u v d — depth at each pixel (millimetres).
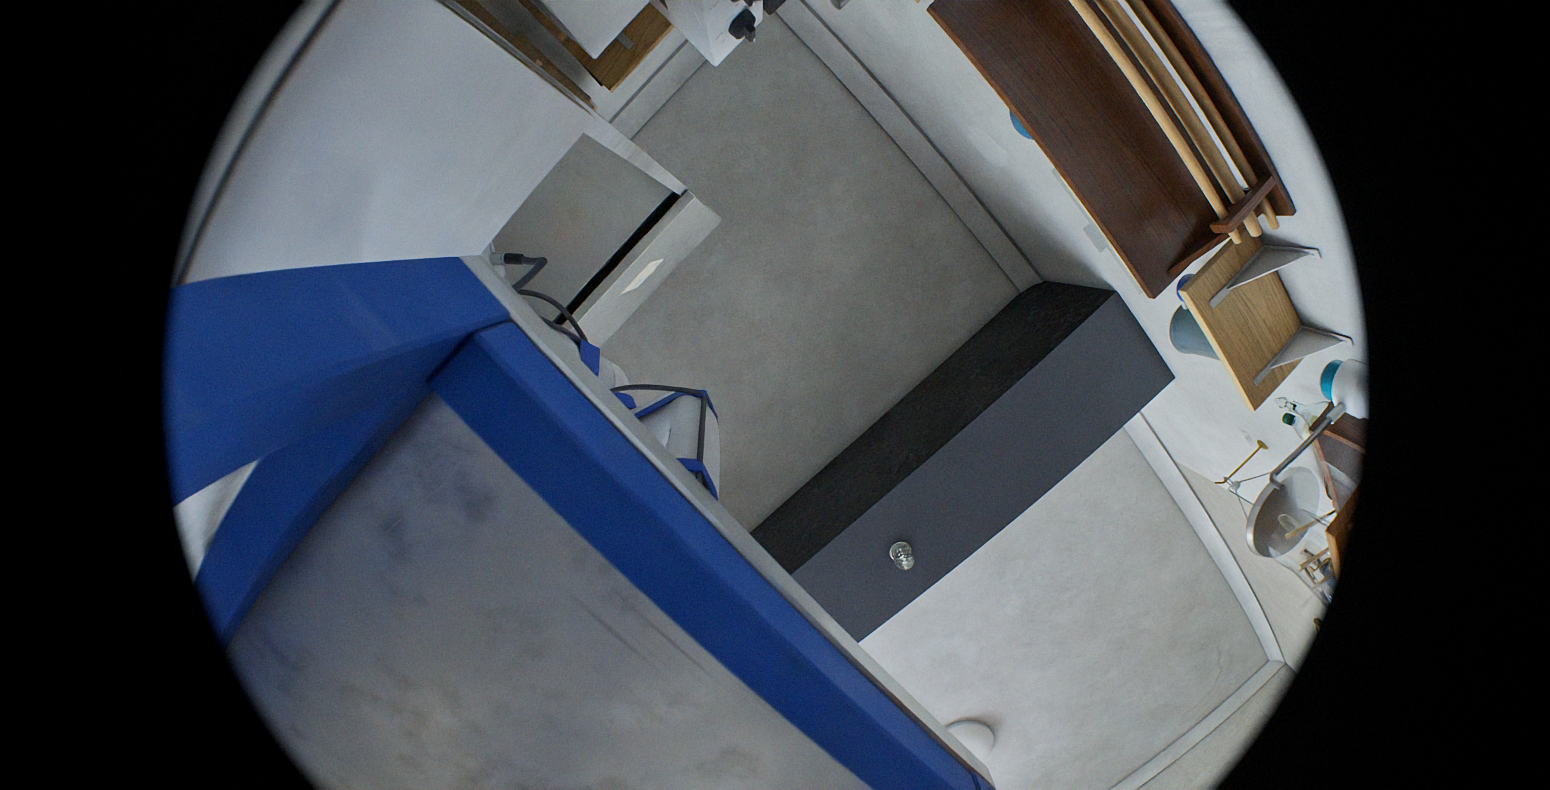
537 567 193
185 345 64
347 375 97
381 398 127
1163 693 2732
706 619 170
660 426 619
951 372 2056
